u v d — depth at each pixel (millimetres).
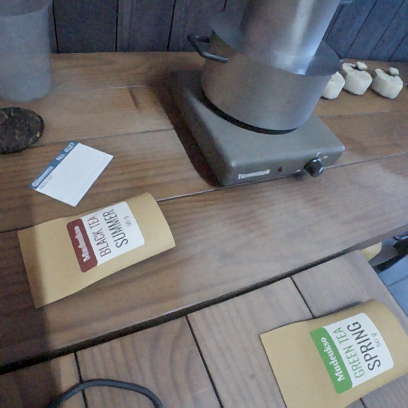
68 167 420
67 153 436
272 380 305
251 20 393
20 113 450
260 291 368
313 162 473
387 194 544
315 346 325
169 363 296
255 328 338
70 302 312
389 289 1392
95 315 310
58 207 380
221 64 416
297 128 497
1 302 295
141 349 299
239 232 417
